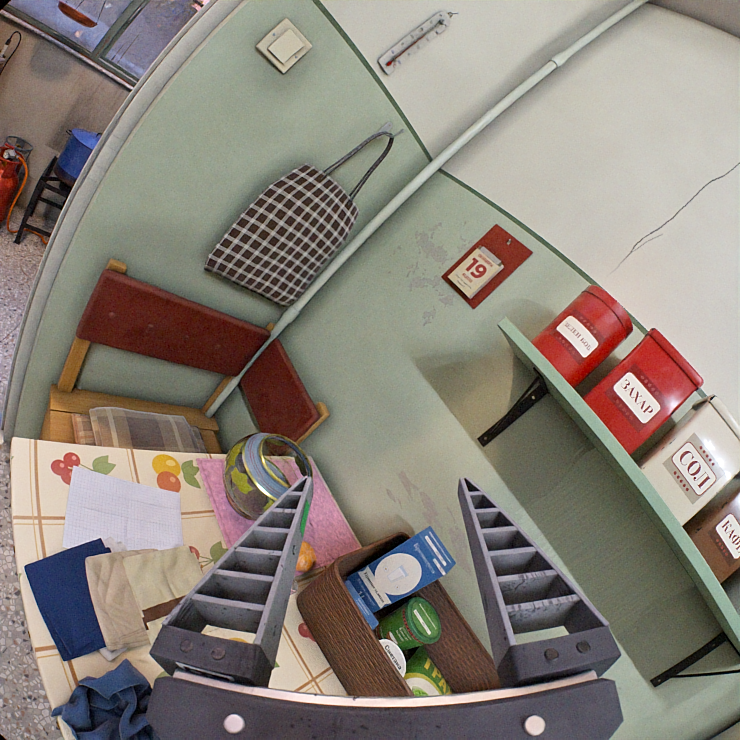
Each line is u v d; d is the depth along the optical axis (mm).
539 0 534
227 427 1095
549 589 113
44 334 592
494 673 514
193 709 60
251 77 482
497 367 692
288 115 580
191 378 986
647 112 576
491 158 785
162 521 438
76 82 1089
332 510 766
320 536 673
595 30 615
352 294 925
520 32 606
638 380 433
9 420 731
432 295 801
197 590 104
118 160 463
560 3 551
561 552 551
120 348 697
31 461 322
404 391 791
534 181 715
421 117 723
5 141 964
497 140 785
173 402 1013
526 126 747
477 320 733
